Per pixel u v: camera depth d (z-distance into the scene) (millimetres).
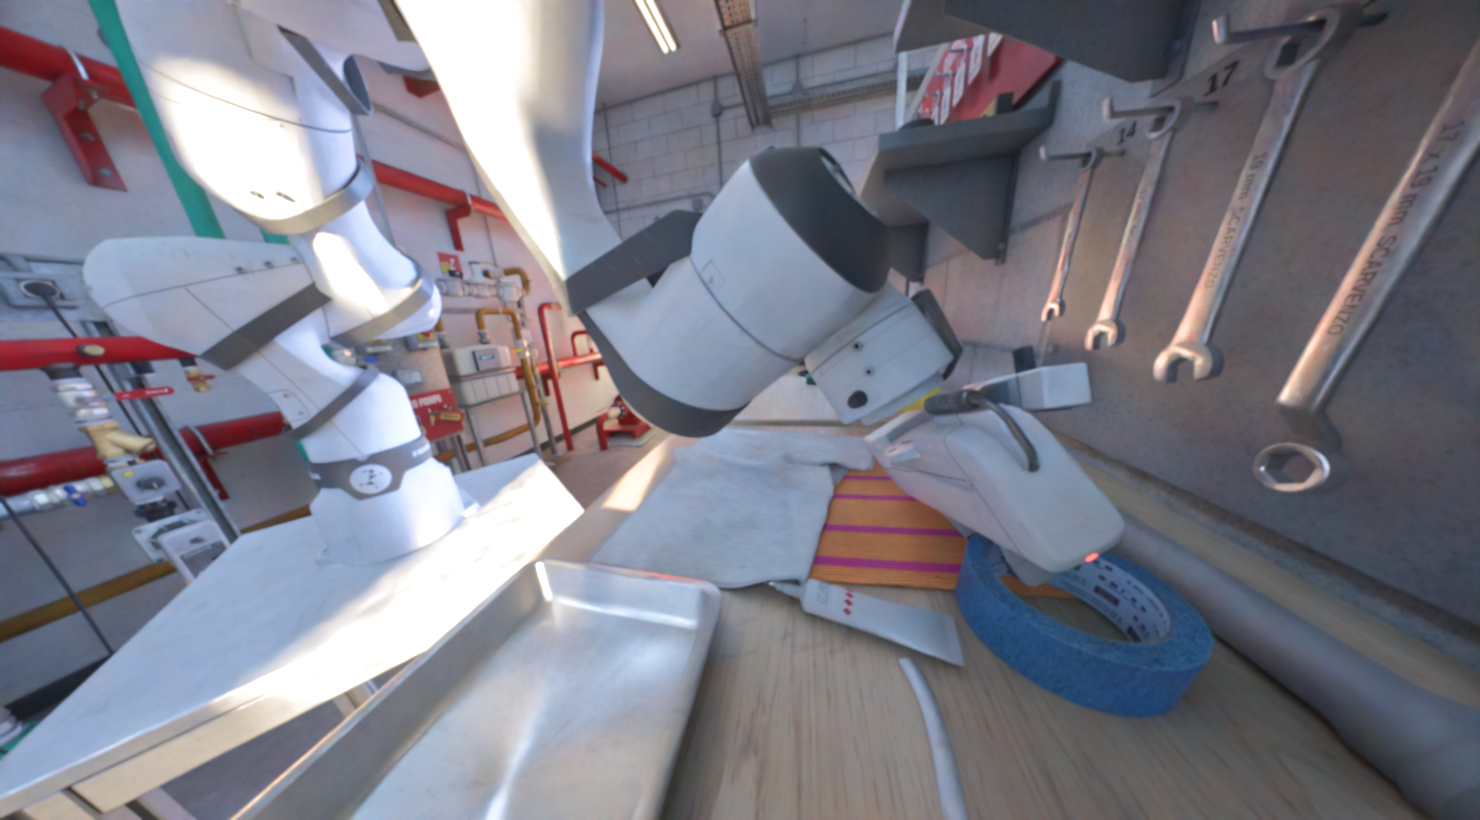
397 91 1878
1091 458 375
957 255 729
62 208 980
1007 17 296
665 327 169
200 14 193
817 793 129
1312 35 189
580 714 161
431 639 330
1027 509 134
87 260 240
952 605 211
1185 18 264
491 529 451
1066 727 141
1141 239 273
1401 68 159
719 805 127
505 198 187
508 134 166
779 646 194
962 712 152
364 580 360
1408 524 159
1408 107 158
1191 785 119
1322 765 119
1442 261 149
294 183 263
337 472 361
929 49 2726
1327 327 157
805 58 2667
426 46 149
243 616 315
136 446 822
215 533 895
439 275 2169
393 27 171
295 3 180
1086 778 125
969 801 122
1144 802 116
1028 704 152
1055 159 332
